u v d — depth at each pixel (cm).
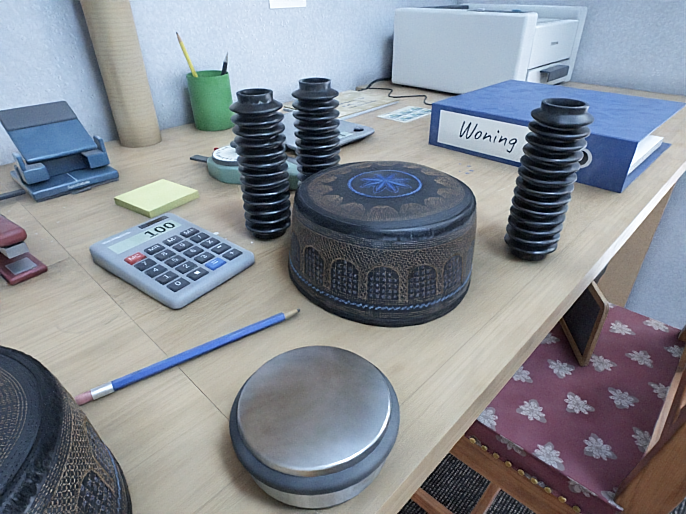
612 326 77.3
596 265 46.2
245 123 42.3
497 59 100.0
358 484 23.9
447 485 102.9
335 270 36.6
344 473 22.5
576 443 57.8
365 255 35.1
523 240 44.0
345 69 117.6
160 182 61.9
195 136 83.7
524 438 58.5
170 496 25.0
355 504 24.6
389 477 25.9
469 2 139.0
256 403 25.3
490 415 61.6
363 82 124.3
